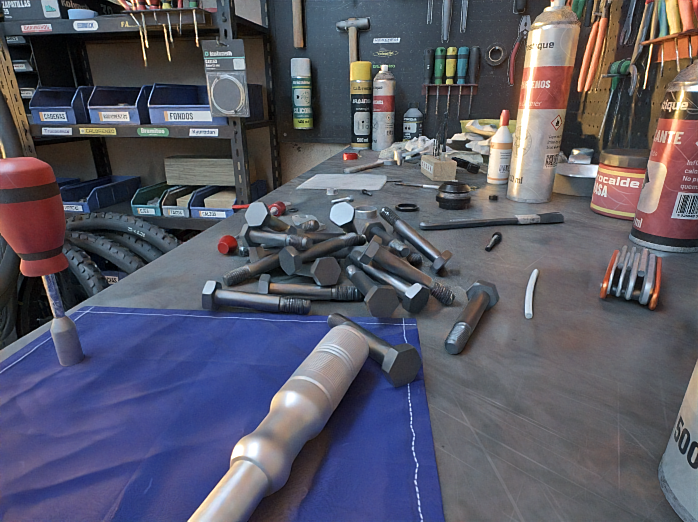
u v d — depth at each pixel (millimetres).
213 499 143
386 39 1305
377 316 287
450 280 369
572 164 775
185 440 196
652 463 184
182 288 357
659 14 638
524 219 523
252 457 157
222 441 195
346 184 778
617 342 274
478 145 1031
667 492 166
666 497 166
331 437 197
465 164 867
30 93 1429
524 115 607
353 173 896
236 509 142
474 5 1231
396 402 220
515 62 1263
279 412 179
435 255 376
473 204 630
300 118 1360
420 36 1285
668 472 167
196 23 1057
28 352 266
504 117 740
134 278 377
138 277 379
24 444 194
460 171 911
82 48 1506
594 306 321
